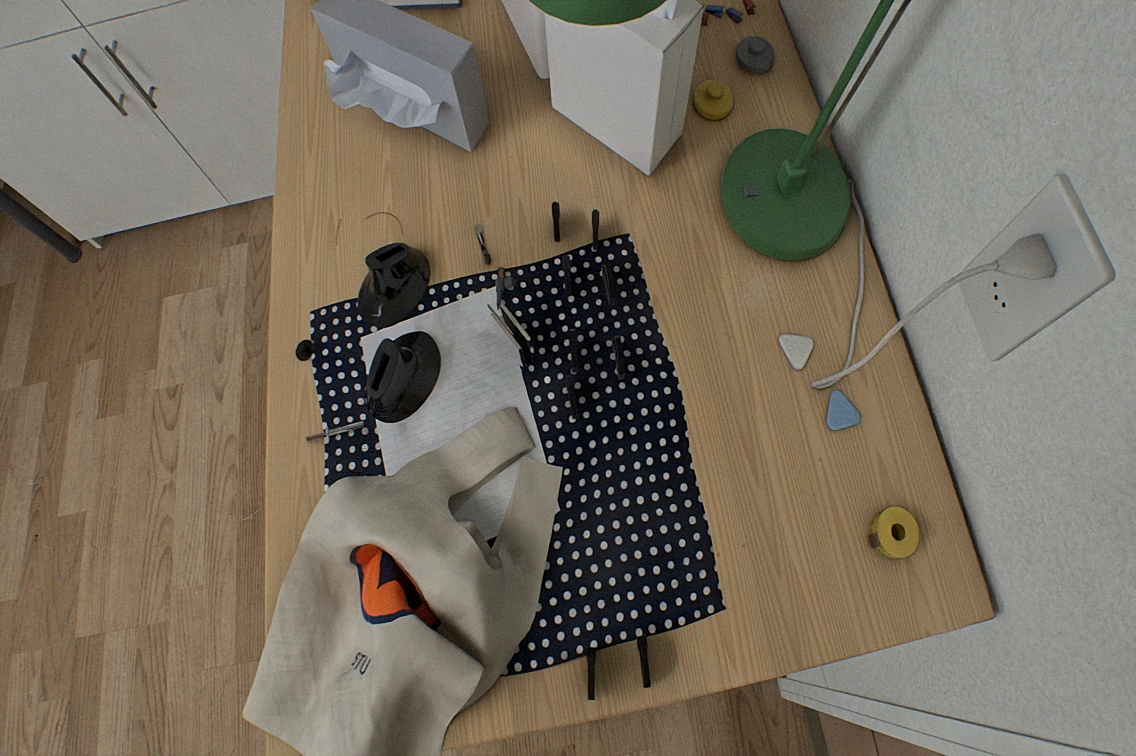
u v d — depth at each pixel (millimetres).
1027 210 465
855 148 725
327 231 738
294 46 847
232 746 1357
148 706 1390
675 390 653
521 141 771
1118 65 376
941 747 704
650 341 673
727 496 615
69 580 1494
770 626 573
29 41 1208
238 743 1359
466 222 734
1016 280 488
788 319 676
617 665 567
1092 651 466
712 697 1361
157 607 1466
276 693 557
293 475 638
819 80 785
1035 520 514
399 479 603
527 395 657
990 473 567
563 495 621
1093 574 457
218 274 1780
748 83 790
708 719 1346
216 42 1316
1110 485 431
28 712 1390
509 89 801
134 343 1715
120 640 1442
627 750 1332
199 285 1770
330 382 671
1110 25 376
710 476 622
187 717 1380
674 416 644
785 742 1323
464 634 549
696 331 676
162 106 1426
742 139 760
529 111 787
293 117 802
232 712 1382
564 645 574
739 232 705
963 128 533
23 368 1704
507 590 578
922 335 648
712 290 692
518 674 567
